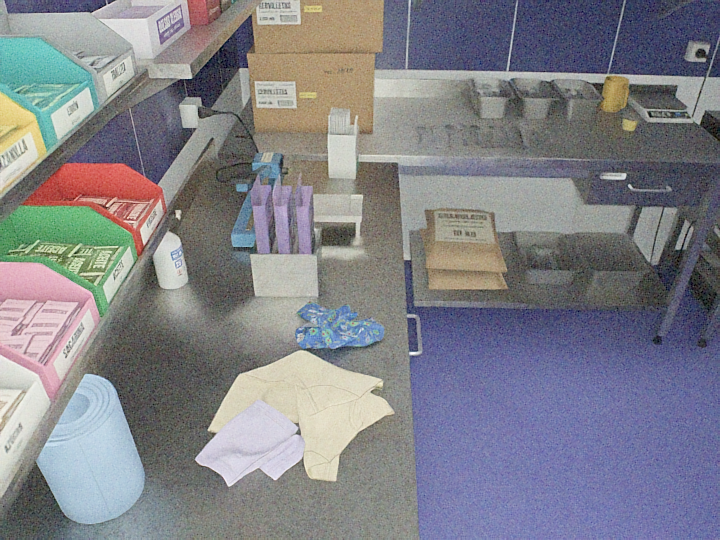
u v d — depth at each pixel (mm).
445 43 2486
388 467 985
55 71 782
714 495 1928
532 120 2336
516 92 2326
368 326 1245
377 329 1253
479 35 2461
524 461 2051
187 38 1173
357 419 1043
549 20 2414
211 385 1140
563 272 2500
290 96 2132
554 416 2221
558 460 2054
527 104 2294
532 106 2298
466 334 2612
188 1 1243
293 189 1830
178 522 899
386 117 2355
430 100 2529
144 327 1283
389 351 1222
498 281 2465
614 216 2944
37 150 663
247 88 2629
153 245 1001
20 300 797
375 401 1071
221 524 897
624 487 1960
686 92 2564
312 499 934
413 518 907
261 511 916
